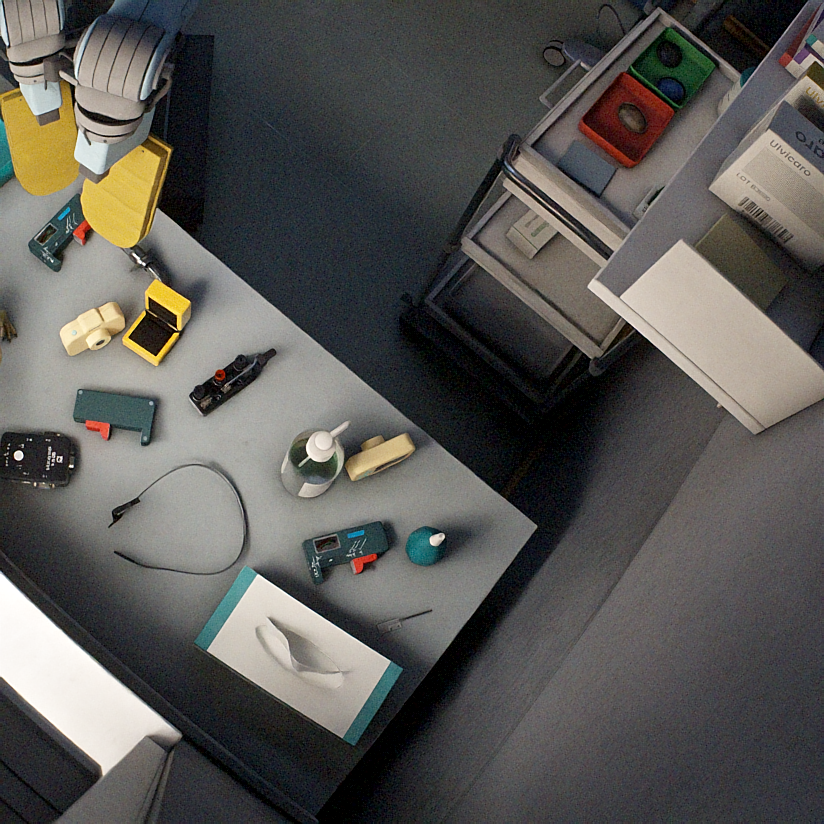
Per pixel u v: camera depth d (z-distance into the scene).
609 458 1.501
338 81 2.458
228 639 1.094
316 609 1.205
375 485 1.273
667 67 1.688
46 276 1.235
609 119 1.608
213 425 1.239
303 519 1.235
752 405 0.898
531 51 2.660
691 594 0.780
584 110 1.603
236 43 2.416
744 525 0.785
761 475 0.834
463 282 2.181
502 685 1.077
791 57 1.062
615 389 1.947
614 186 1.569
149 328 1.235
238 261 2.237
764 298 0.944
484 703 1.083
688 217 0.963
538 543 1.504
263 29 2.451
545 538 1.485
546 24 2.710
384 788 1.166
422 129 2.478
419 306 2.130
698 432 1.138
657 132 1.623
